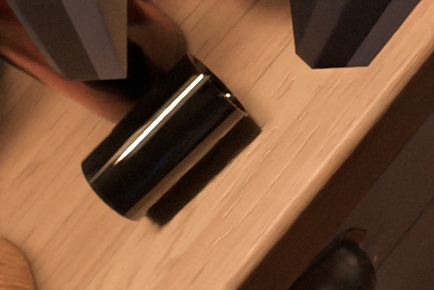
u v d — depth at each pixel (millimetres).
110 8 66
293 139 199
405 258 363
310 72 206
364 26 69
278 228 190
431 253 426
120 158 189
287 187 194
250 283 193
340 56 78
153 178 190
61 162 231
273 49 215
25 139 242
